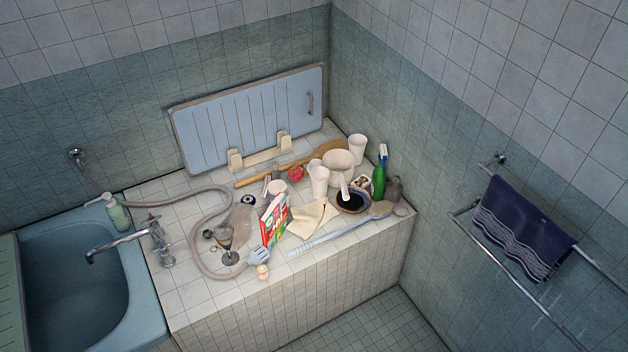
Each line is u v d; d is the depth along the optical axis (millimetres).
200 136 1860
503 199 1234
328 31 1951
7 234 1755
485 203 1302
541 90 1092
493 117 1272
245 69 1860
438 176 1628
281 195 1657
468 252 1636
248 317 1706
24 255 1805
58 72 1480
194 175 1987
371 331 2128
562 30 983
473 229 1556
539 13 1018
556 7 975
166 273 1648
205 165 1984
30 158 1630
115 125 1721
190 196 1918
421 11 1377
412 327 2141
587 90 983
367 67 1789
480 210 1336
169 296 1581
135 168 1906
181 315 1530
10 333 1464
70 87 1534
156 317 1524
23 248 1783
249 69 1870
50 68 1458
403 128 1719
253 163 2053
